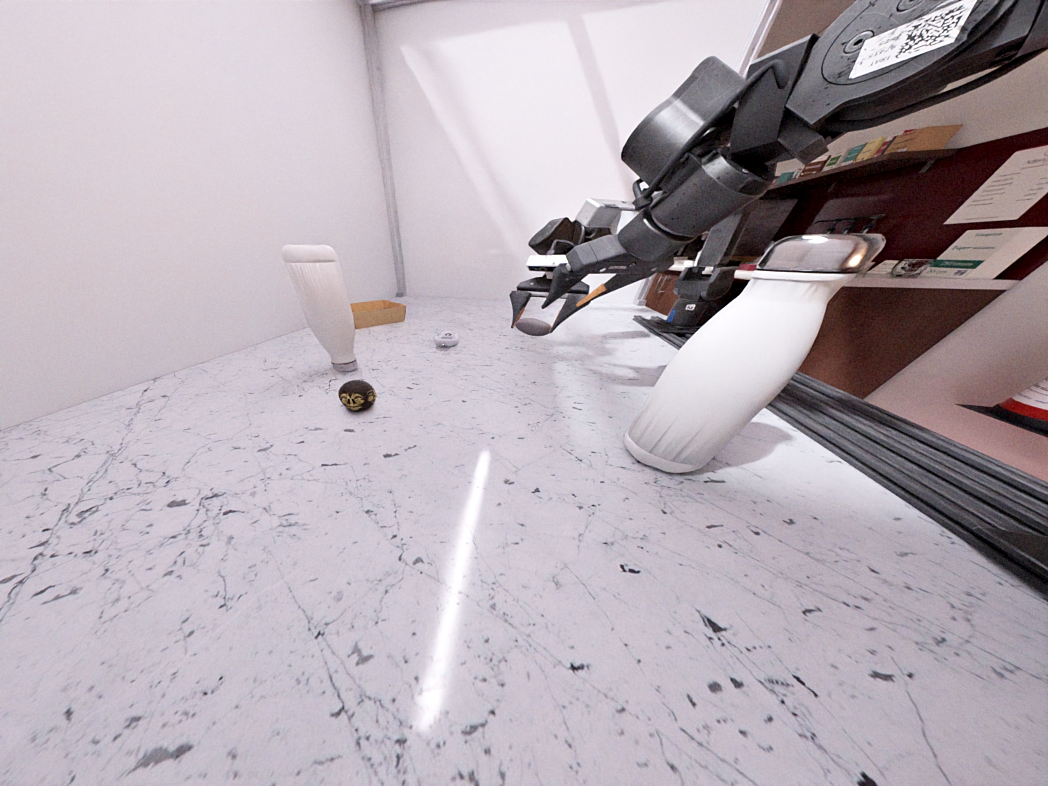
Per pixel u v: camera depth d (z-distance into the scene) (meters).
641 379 0.453
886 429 0.317
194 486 0.247
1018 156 0.996
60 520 0.216
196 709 0.126
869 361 1.212
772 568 0.182
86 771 0.111
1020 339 0.935
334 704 0.128
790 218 1.853
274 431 0.322
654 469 0.266
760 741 0.118
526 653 0.144
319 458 0.280
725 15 0.664
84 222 0.360
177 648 0.146
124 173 0.387
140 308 0.427
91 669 0.139
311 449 0.293
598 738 0.119
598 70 0.760
